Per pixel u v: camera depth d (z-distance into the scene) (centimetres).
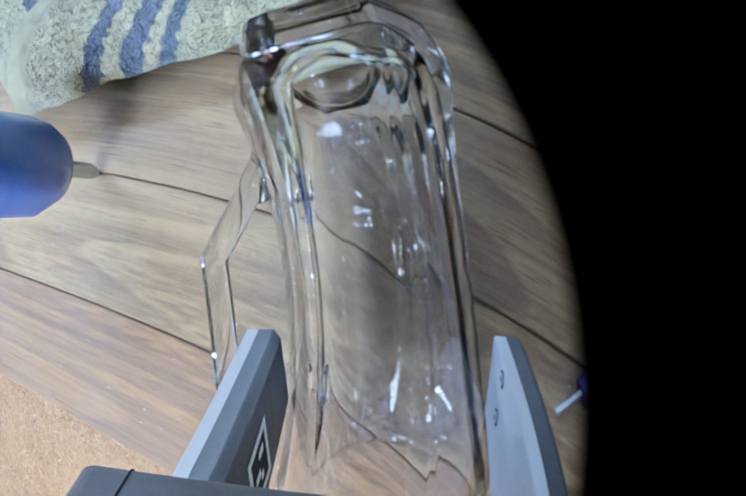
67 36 15.0
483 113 8.1
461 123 8.8
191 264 17.4
